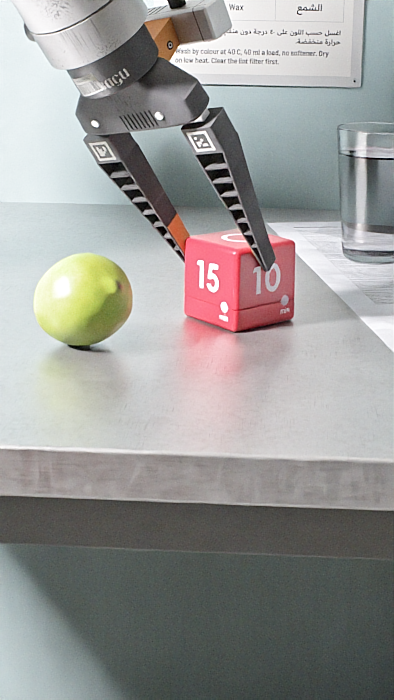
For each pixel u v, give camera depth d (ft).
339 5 4.367
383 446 2.280
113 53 2.575
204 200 4.626
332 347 2.879
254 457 2.234
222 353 2.823
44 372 2.673
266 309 3.020
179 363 2.747
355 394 2.560
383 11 4.376
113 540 2.441
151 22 2.798
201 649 5.202
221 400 2.514
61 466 2.264
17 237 4.015
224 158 2.712
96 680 5.283
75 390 2.562
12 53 4.509
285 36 4.412
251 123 4.528
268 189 4.597
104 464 2.257
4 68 4.528
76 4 2.475
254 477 2.245
